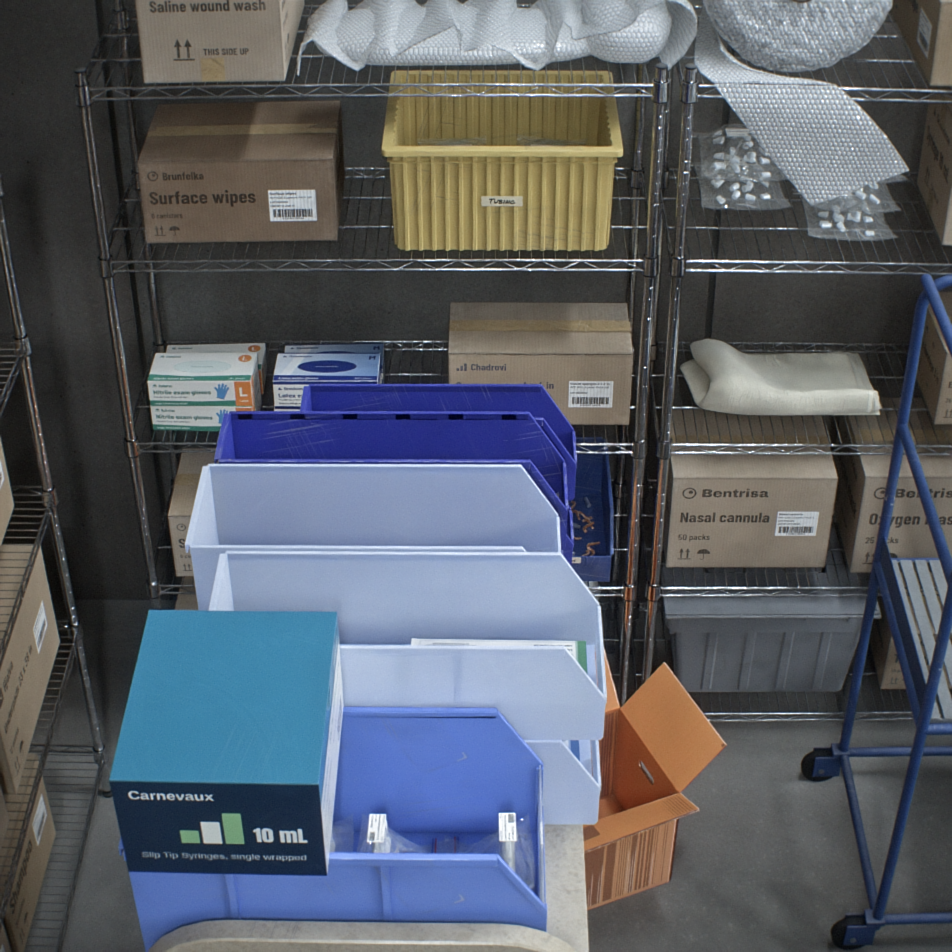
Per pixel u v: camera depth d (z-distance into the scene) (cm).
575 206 361.2
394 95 343.2
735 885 420.5
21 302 448.2
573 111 387.8
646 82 385.8
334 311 449.0
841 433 434.2
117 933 409.2
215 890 222.7
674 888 420.1
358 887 221.8
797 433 423.2
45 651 390.5
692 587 420.1
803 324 449.2
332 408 292.0
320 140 367.6
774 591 437.3
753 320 448.8
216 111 380.5
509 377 392.2
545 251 437.4
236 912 224.7
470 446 282.7
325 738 213.4
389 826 252.9
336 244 437.0
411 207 361.9
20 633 369.6
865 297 443.9
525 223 364.0
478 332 395.3
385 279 443.0
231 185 363.9
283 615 229.1
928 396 403.8
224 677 219.5
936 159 374.2
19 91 411.8
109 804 443.4
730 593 436.8
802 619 430.9
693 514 415.5
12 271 351.2
